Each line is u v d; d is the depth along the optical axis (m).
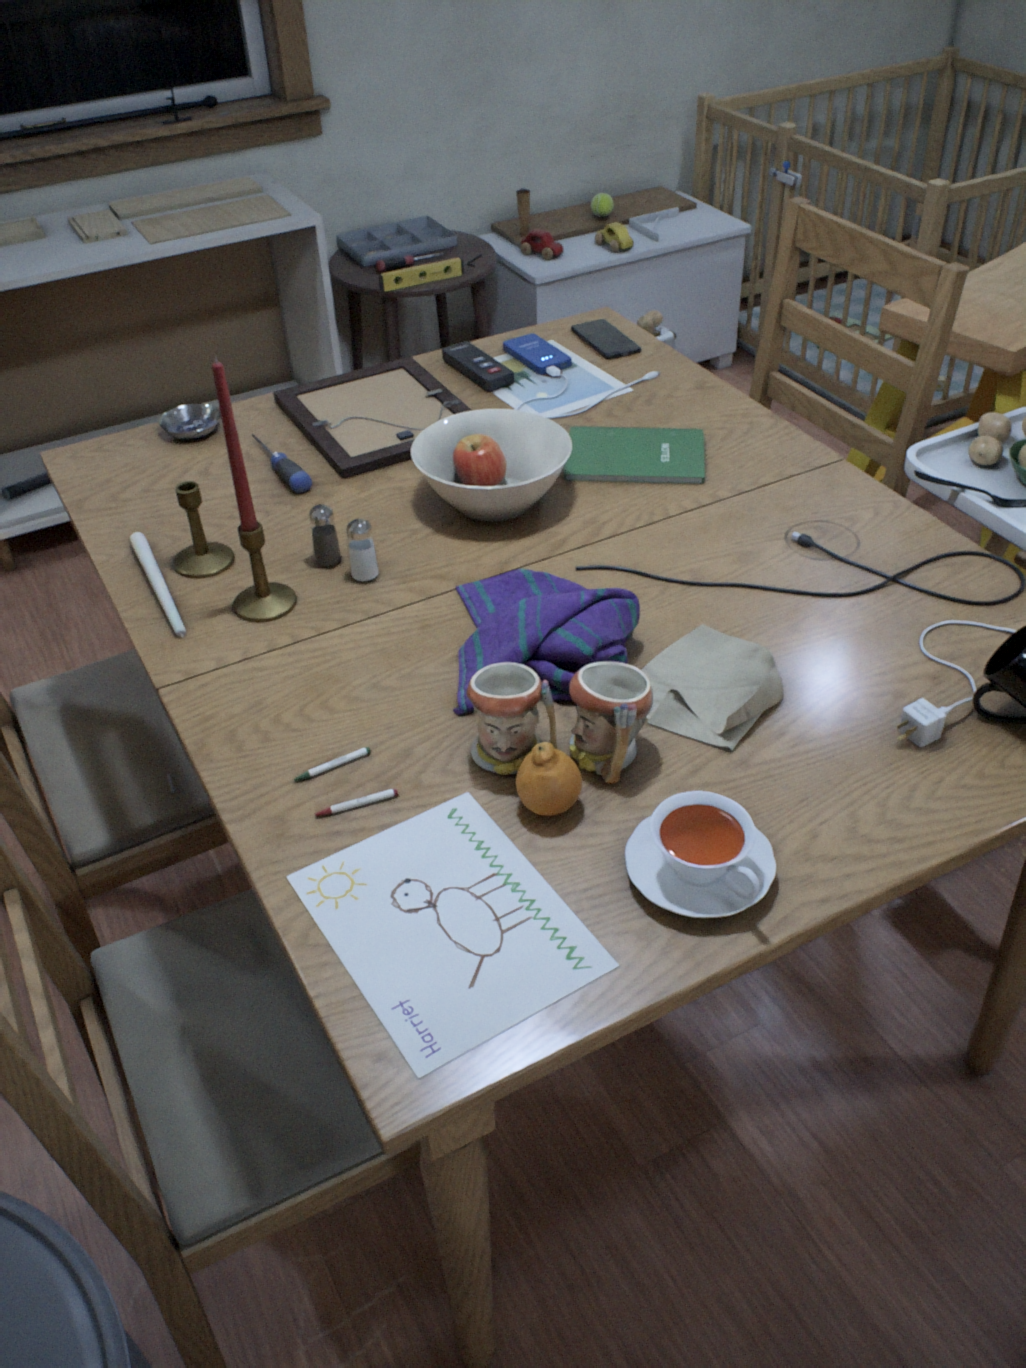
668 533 1.721
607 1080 1.911
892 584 1.609
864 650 1.504
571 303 3.408
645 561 1.669
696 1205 1.751
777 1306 1.640
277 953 1.543
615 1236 1.721
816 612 1.567
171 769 1.811
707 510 1.764
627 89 3.577
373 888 1.233
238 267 3.308
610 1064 1.932
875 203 4.272
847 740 1.380
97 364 3.263
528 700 1.303
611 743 1.336
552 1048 1.085
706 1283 1.667
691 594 1.606
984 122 4.037
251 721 1.439
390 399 2.038
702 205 3.688
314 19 3.061
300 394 2.062
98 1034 1.506
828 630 1.537
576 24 3.394
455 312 3.711
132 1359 1.012
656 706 1.434
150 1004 1.490
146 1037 1.454
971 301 2.560
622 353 2.161
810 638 1.526
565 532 1.732
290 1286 1.682
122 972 1.528
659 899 1.190
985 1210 1.732
